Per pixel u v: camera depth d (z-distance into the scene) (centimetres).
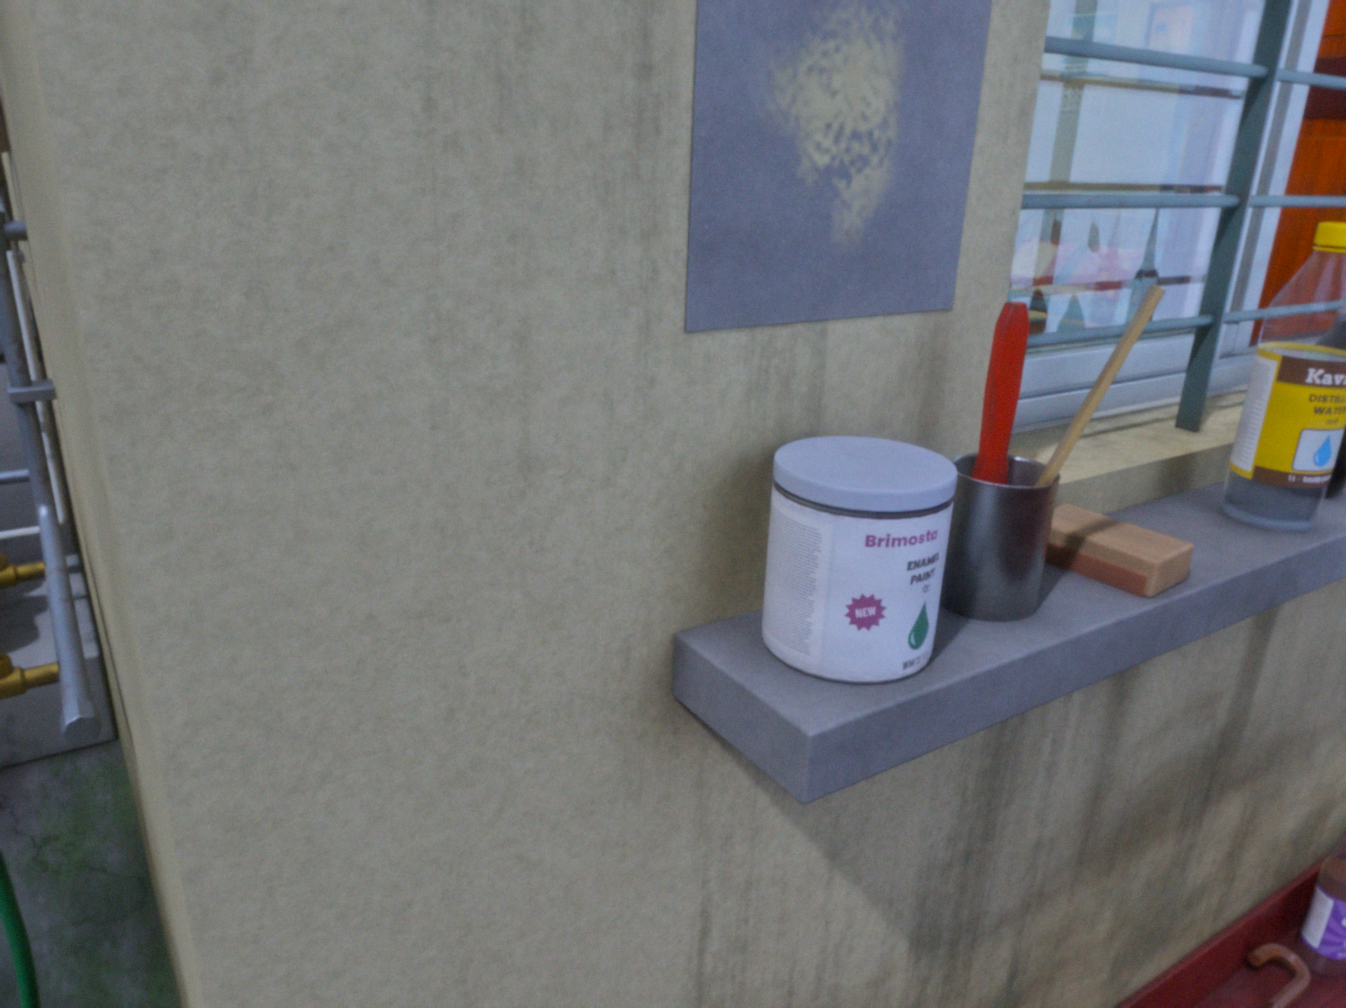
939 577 60.6
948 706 61.9
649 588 63.8
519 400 54.5
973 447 77.3
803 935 85.7
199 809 51.8
